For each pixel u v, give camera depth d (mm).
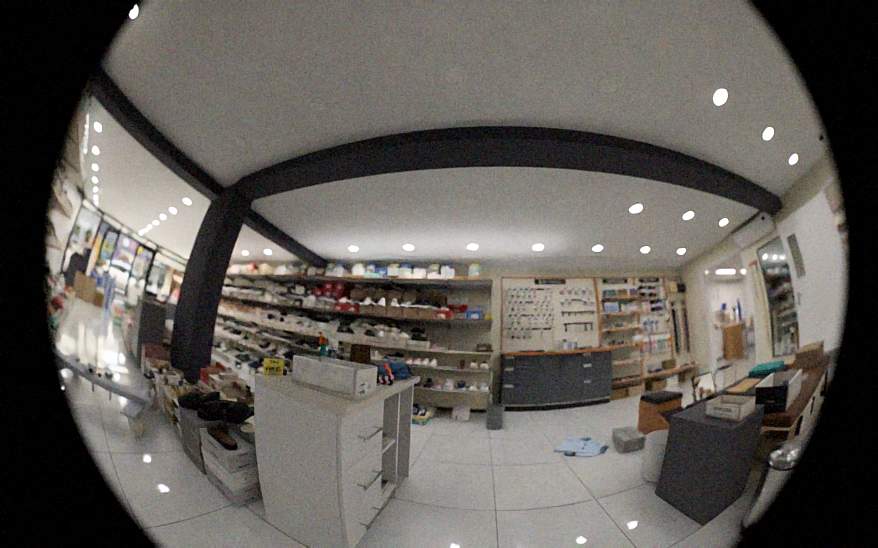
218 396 806
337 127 1437
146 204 1835
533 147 1400
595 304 3511
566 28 680
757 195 903
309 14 604
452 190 2173
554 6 580
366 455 651
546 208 2312
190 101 785
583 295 3604
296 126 1368
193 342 1277
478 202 2333
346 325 3429
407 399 1331
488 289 3883
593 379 2751
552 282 3771
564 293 3675
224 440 520
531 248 3296
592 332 3358
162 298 3837
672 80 680
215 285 1627
